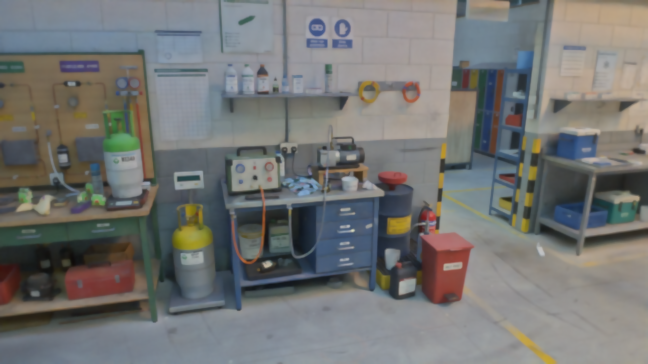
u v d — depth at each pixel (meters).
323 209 3.030
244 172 3.018
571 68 4.225
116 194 2.776
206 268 3.090
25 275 3.153
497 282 3.554
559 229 4.260
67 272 2.841
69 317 2.995
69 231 2.637
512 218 4.825
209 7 3.148
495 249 4.211
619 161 4.071
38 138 2.935
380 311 3.126
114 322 2.949
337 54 3.517
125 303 3.193
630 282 3.537
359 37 3.536
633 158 4.250
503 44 8.609
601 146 4.584
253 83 3.258
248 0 3.207
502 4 4.123
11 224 2.496
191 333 2.843
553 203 4.632
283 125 3.546
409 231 3.718
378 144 3.839
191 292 3.109
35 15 2.843
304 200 3.001
